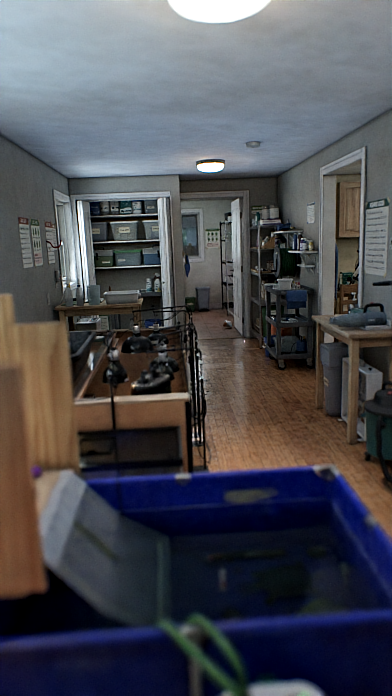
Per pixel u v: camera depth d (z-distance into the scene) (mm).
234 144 4557
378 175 3763
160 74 2581
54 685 1239
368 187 3958
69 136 3940
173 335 5186
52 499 1748
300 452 3448
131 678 1253
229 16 1720
